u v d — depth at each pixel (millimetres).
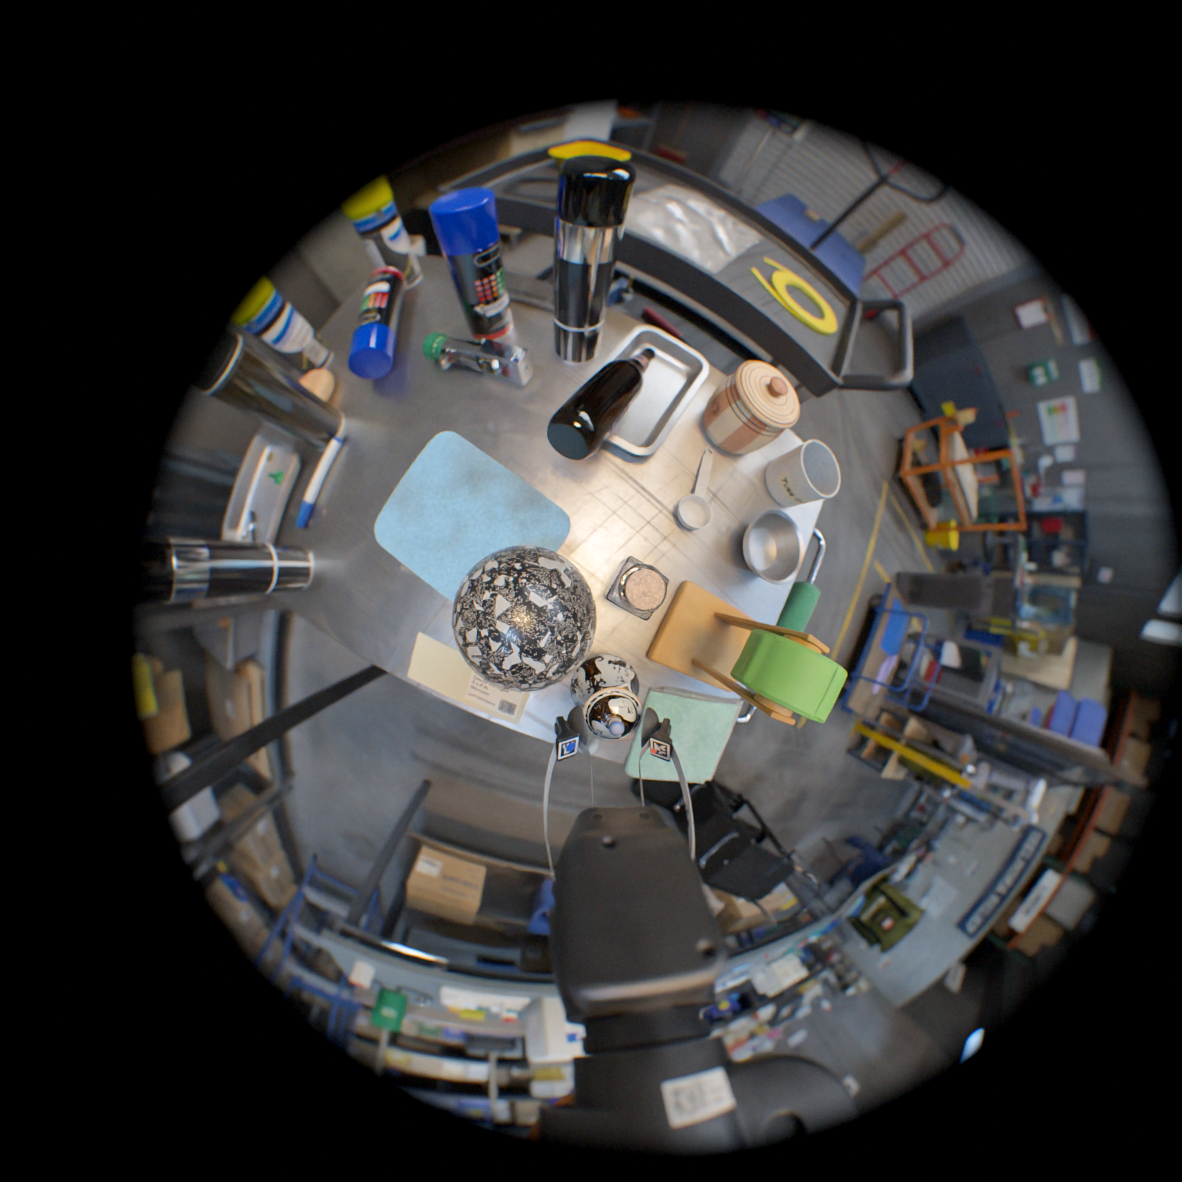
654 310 502
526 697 327
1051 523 1368
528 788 1109
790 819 1817
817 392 317
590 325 201
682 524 341
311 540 190
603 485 313
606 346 271
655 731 235
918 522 1783
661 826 115
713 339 571
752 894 843
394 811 889
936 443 1814
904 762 1457
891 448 1539
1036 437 975
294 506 167
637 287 463
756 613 413
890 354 1452
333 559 210
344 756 772
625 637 356
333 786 746
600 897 52
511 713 323
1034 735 620
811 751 1692
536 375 255
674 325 530
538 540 300
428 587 267
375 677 523
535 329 235
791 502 371
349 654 756
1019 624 1583
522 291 201
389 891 884
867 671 1458
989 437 1226
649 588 269
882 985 2070
